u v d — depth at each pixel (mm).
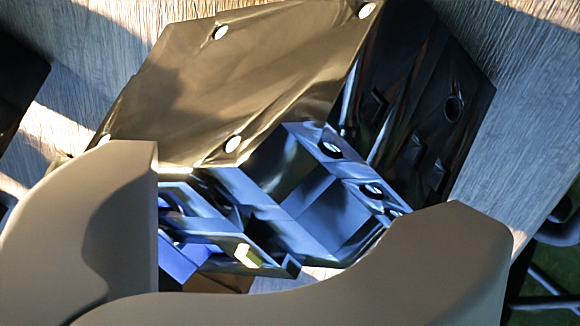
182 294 220
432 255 242
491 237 258
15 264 225
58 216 241
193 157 320
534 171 372
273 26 337
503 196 394
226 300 219
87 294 218
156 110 351
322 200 318
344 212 323
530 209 394
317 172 314
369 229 329
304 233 322
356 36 306
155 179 291
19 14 428
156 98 356
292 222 319
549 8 301
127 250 268
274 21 338
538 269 1830
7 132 436
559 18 303
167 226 353
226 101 328
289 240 332
